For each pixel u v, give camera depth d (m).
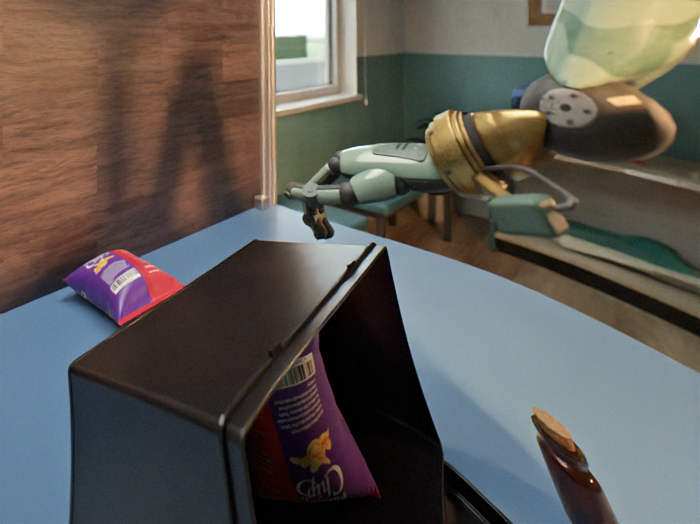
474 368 0.623
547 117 0.295
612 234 2.409
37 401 0.552
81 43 0.814
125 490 0.329
